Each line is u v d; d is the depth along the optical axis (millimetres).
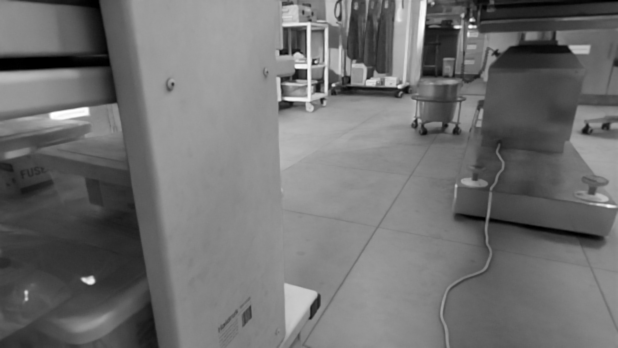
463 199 1343
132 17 264
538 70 1654
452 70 6908
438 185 1697
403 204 1501
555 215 1234
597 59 3593
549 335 827
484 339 816
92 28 278
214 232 377
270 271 497
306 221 1367
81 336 389
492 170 1503
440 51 7302
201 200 353
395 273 1051
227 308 416
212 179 364
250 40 392
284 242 1224
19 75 235
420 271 1059
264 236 471
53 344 417
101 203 498
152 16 278
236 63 375
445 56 7291
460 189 1337
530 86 1685
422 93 2612
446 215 1401
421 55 4678
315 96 3674
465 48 1904
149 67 281
